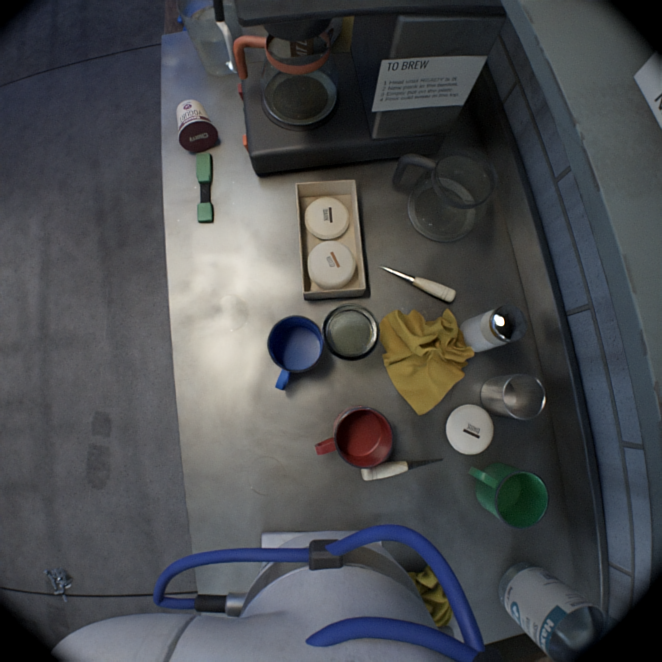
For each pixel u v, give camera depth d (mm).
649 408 203
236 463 606
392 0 377
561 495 596
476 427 597
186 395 626
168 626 88
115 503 1401
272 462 607
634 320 210
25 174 1675
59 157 1691
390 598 107
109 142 1704
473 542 583
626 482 472
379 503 595
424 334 600
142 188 1656
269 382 631
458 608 87
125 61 1801
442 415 622
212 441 612
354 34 623
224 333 646
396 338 641
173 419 1467
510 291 663
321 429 617
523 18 255
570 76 239
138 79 1776
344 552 121
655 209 220
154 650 78
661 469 194
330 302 658
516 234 658
